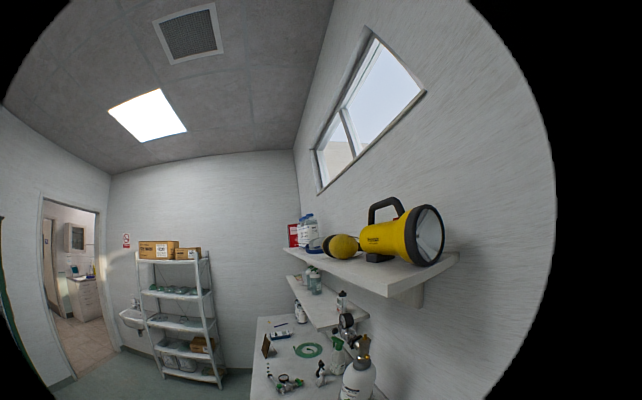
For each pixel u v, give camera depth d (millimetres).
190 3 320
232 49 665
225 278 1608
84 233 2179
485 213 136
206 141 1575
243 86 968
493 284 92
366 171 572
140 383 793
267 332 1142
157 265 1600
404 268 236
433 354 180
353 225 709
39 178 563
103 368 703
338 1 325
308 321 1263
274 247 1686
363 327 565
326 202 1031
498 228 103
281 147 1857
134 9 213
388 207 464
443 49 110
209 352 1148
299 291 1016
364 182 595
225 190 1791
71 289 1512
